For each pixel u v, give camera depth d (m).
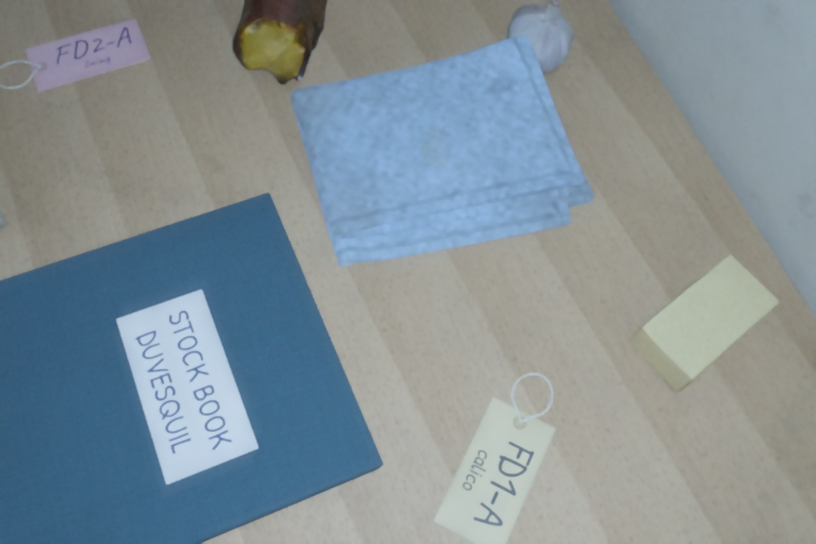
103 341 0.524
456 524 0.509
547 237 0.611
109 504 0.479
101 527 0.472
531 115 0.644
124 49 0.663
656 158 0.651
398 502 0.515
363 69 0.672
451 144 0.626
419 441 0.533
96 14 0.680
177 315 0.536
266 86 0.657
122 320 0.531
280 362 0.526
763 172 0.615
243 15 0.642
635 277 0.600
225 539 0.497
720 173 0.649
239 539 0.498
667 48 0.682
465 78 0.656
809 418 0.559
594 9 0.721
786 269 0.625
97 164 0.613
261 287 0.549
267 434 0.504
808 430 0.555
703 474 0.536
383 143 0.622
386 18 0.699
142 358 0.521
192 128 0.634
